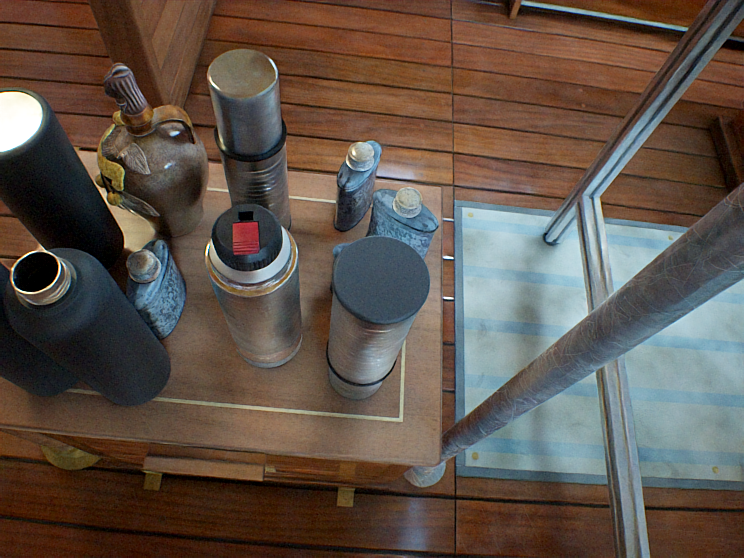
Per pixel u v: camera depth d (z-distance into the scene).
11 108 0.461
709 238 0.272
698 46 0.782
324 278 0.710
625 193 1.433
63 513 0.976
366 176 0.666
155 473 1.013
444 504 1.053
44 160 0.468
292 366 0.655
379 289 0.413
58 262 0.402
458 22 1.662
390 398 0.650
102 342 0.454
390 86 1.519
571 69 1.622
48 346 0.423
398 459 0.621
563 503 1.080
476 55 1.605
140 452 0.828
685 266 0.292
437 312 0.705
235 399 0.631
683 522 1.079
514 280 1.279
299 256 0.720
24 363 0.519
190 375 0.638
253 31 1.559
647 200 1.431
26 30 1.484
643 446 1.136
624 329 0.360
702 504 1.097
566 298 1.272
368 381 0.558
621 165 1.043
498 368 1.181
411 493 1.061
